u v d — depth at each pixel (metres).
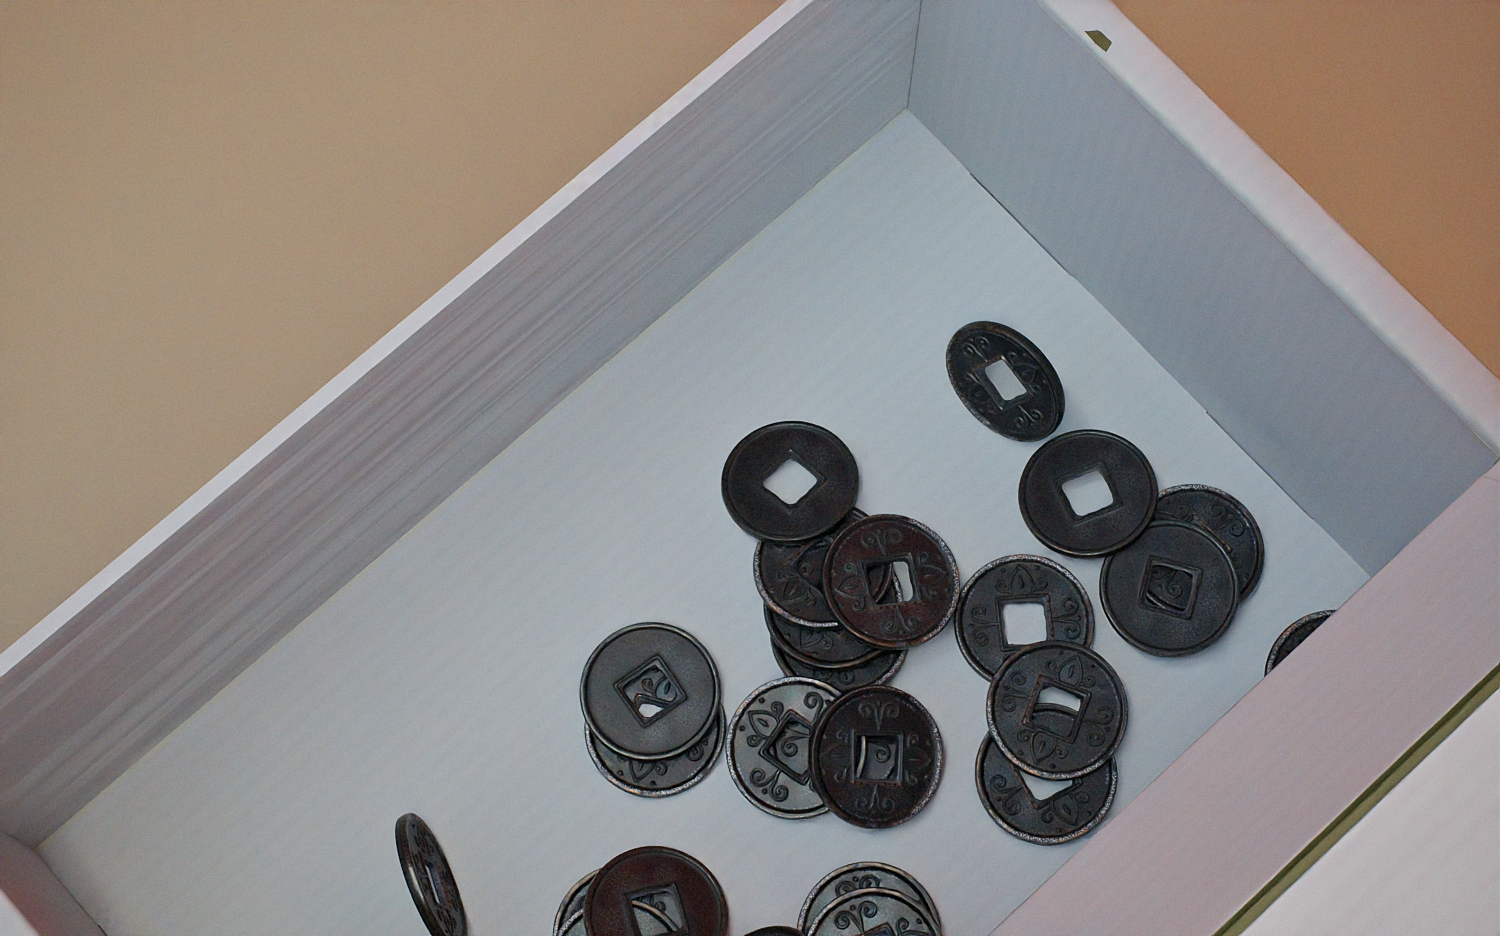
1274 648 0.537
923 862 0.564
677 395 0.590
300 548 0.540
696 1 0.618
